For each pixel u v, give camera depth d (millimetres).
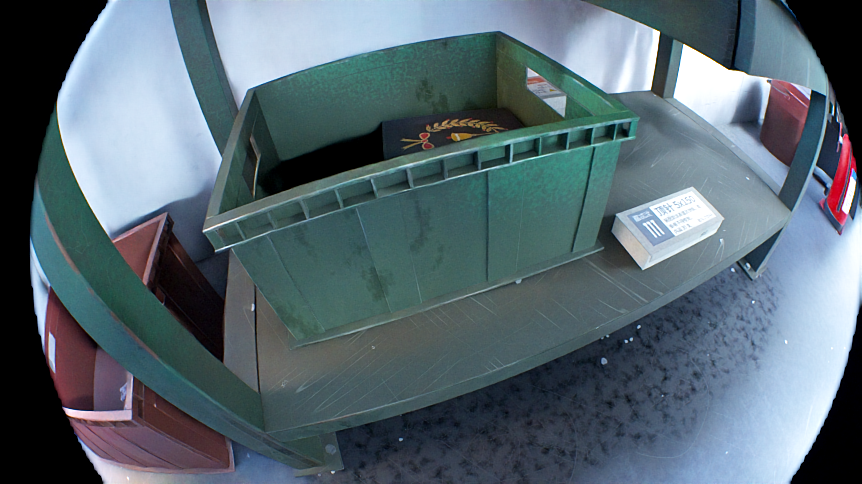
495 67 553
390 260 349
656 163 585
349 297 371
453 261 385
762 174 560
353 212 300
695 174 561
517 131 295
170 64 462
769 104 899
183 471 422
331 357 387
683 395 490
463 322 408
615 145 339
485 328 400
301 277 330
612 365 551
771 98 870
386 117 559
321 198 279
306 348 395
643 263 428
